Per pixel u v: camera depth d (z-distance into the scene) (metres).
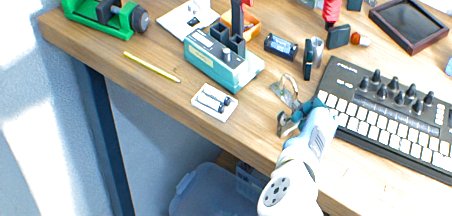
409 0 1.099
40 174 0.969
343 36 0.934
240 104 0.789
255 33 0.906
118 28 0.819
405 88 0.875
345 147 0.778
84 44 0.800
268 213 0.515
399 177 0.760
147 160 1.327
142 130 1.254
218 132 0.751
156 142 1.339
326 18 0.948
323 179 0.724
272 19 0.962
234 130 0.749
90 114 0.973
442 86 0.939
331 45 0.929
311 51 0.824
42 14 0.847
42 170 0.970
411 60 0.974
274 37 0.895
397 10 1.060
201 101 0.759
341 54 0.937
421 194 0.747
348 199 0.710
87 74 0.895
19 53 0.832
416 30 1.024
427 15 1.073
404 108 0.838
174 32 0.857
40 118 0.919
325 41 0.953
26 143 0.909
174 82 0.789
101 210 1.205
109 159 1.046
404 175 0.765
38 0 0.831
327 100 0.809
